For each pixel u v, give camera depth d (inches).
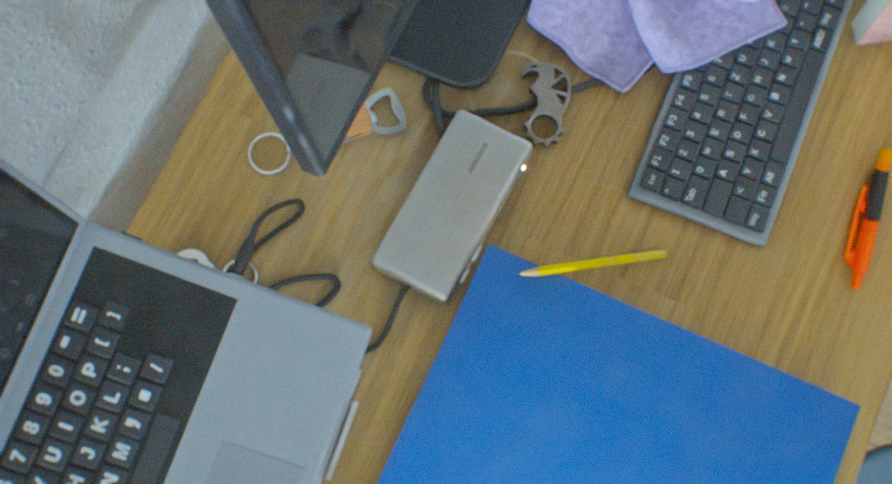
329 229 34.65
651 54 35.31
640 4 34.58
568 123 35.51
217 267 34.37
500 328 31.65
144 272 28.66
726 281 33.93
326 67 26.89
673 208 34.15
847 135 35.21
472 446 30.72
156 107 36.61
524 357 31.40
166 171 35.31
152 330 28.43
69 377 27.72
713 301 33.76
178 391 28.31
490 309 31.81
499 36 35.75
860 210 34.50
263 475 28.44
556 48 36.27
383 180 35.08
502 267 32.16
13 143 29.22
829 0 35.77
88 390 27.73
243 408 28.64
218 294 29.02
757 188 34.12
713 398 30.96
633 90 35.79
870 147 35.08
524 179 35.00
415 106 35.78
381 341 33.33
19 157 29.80
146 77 34.99
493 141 34.21
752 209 33.81
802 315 33.59
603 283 33.99
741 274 33.99
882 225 34.34
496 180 33.85
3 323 25.91
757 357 33.25
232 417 28.53
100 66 31.91
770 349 33.31
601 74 35.57
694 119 34.76
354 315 33.85
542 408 30.98
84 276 28.26
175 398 28.26
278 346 29.17
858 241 33.88
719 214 33.80
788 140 34.43
